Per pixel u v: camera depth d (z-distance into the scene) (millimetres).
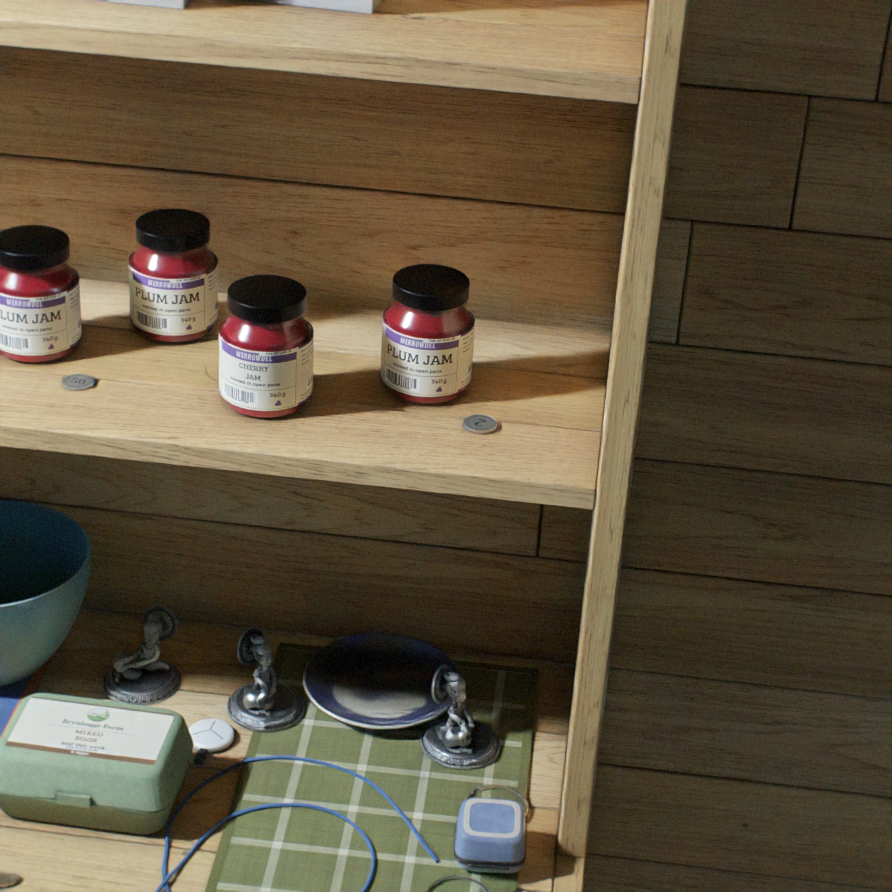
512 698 1795
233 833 1613
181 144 1650
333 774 1686
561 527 1794
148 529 1849
